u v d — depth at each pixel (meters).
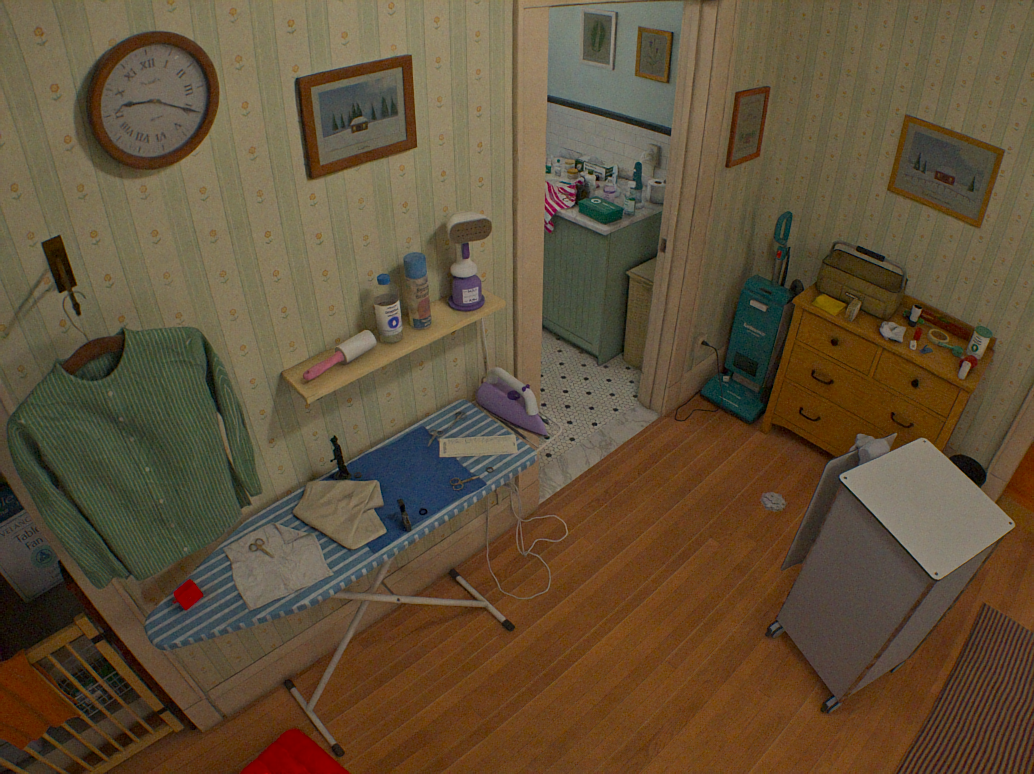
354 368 1.661
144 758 1.882
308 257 1.553
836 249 2.903
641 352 3.650
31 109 0.927
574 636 2.412
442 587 2.583
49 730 1.732
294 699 2.155
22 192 0.983
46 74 0.918
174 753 1.919
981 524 1.690
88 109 0.985
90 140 1.040
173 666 1.777
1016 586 2.469
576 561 2.694
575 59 3.645
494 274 2.055
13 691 1.371
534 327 2.295
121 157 1.071
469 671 2.289
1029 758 1.851
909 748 1.944
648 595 2.558
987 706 2.033
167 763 1.883
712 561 2.686
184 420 1.220
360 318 1.761
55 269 1.098
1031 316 2.375
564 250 3.519
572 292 3.621
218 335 1.468
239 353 1.534
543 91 1.800
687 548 2.743
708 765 1.986
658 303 3.094
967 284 2.559
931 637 2.317
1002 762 1.852
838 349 2.776
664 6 3.054
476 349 2.162
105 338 1.040
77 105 0.988
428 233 1.789
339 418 1.874
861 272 2.874
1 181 0.943
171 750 1.926
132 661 1.678
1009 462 2.686
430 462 1.919
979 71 2.114
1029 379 2.484
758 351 3.249
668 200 2.780
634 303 3.517
